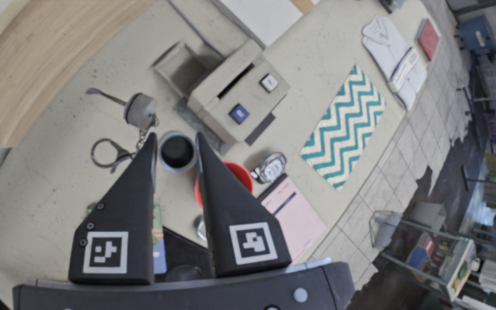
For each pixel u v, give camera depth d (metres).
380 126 0.642
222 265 0.089
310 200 0.574
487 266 1.521
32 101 0.087
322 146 0.572
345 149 0.597
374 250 1.925
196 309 0.069
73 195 0.404
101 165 0.152
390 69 0.630
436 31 0.766
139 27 0.422
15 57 0.080
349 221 1.779
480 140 2.702
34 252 0.374
